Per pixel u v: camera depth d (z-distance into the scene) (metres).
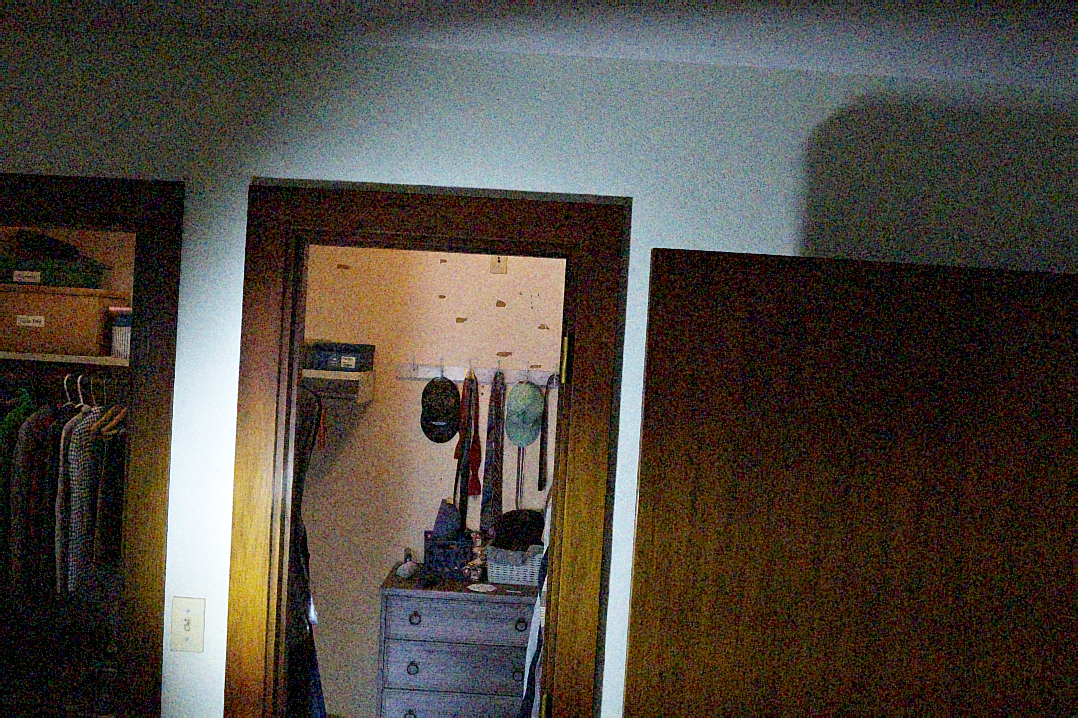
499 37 1.730
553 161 1.818
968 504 1.637
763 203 1.816
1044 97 1.807
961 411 1.634
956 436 1.635
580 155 1.818
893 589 1.641
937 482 1.637
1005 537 1.638
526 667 2.843
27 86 1.825
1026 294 1.629
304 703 2.155
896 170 1.812
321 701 2.172
